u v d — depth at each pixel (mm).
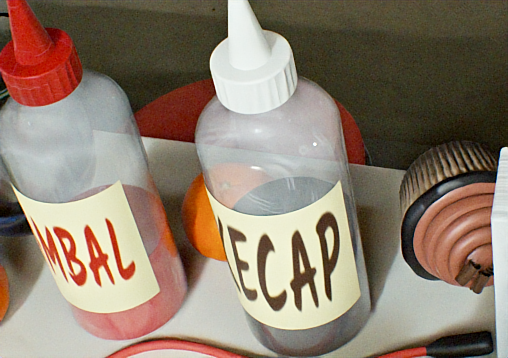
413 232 553
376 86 1634
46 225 532
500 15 1474
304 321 540
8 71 492
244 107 471
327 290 530
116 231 535
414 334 566
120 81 1804
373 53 1593
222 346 581
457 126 1637
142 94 1809
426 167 565
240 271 531
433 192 543
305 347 554
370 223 617
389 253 602
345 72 1635
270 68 464
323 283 526
